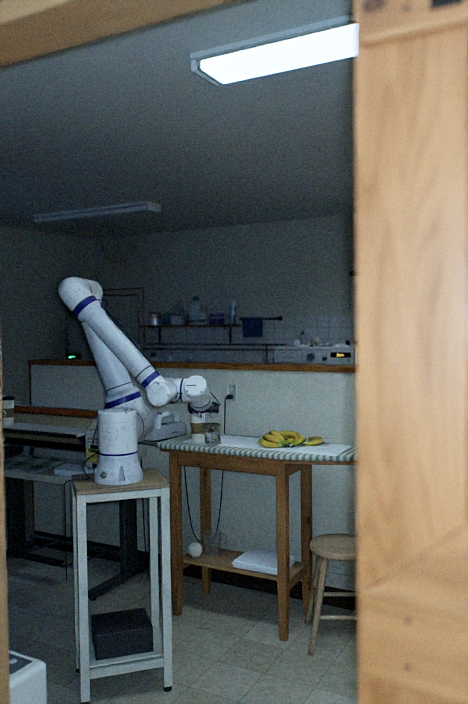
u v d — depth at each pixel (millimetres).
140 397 2831
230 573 3661
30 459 4015
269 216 5929
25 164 3916
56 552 4231
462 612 800
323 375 3353
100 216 5441
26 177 4258
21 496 4215
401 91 823
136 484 2571
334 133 3355
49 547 4315
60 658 2881
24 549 4239
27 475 3680
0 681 1466
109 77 2559
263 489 3544
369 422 860
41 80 2582
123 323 7150
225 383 3631
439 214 807
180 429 3522
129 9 1167
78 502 2475
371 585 868
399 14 807
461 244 796
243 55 2249
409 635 832
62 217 5554
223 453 3080
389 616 844
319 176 4335
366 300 856
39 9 1166
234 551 3420
